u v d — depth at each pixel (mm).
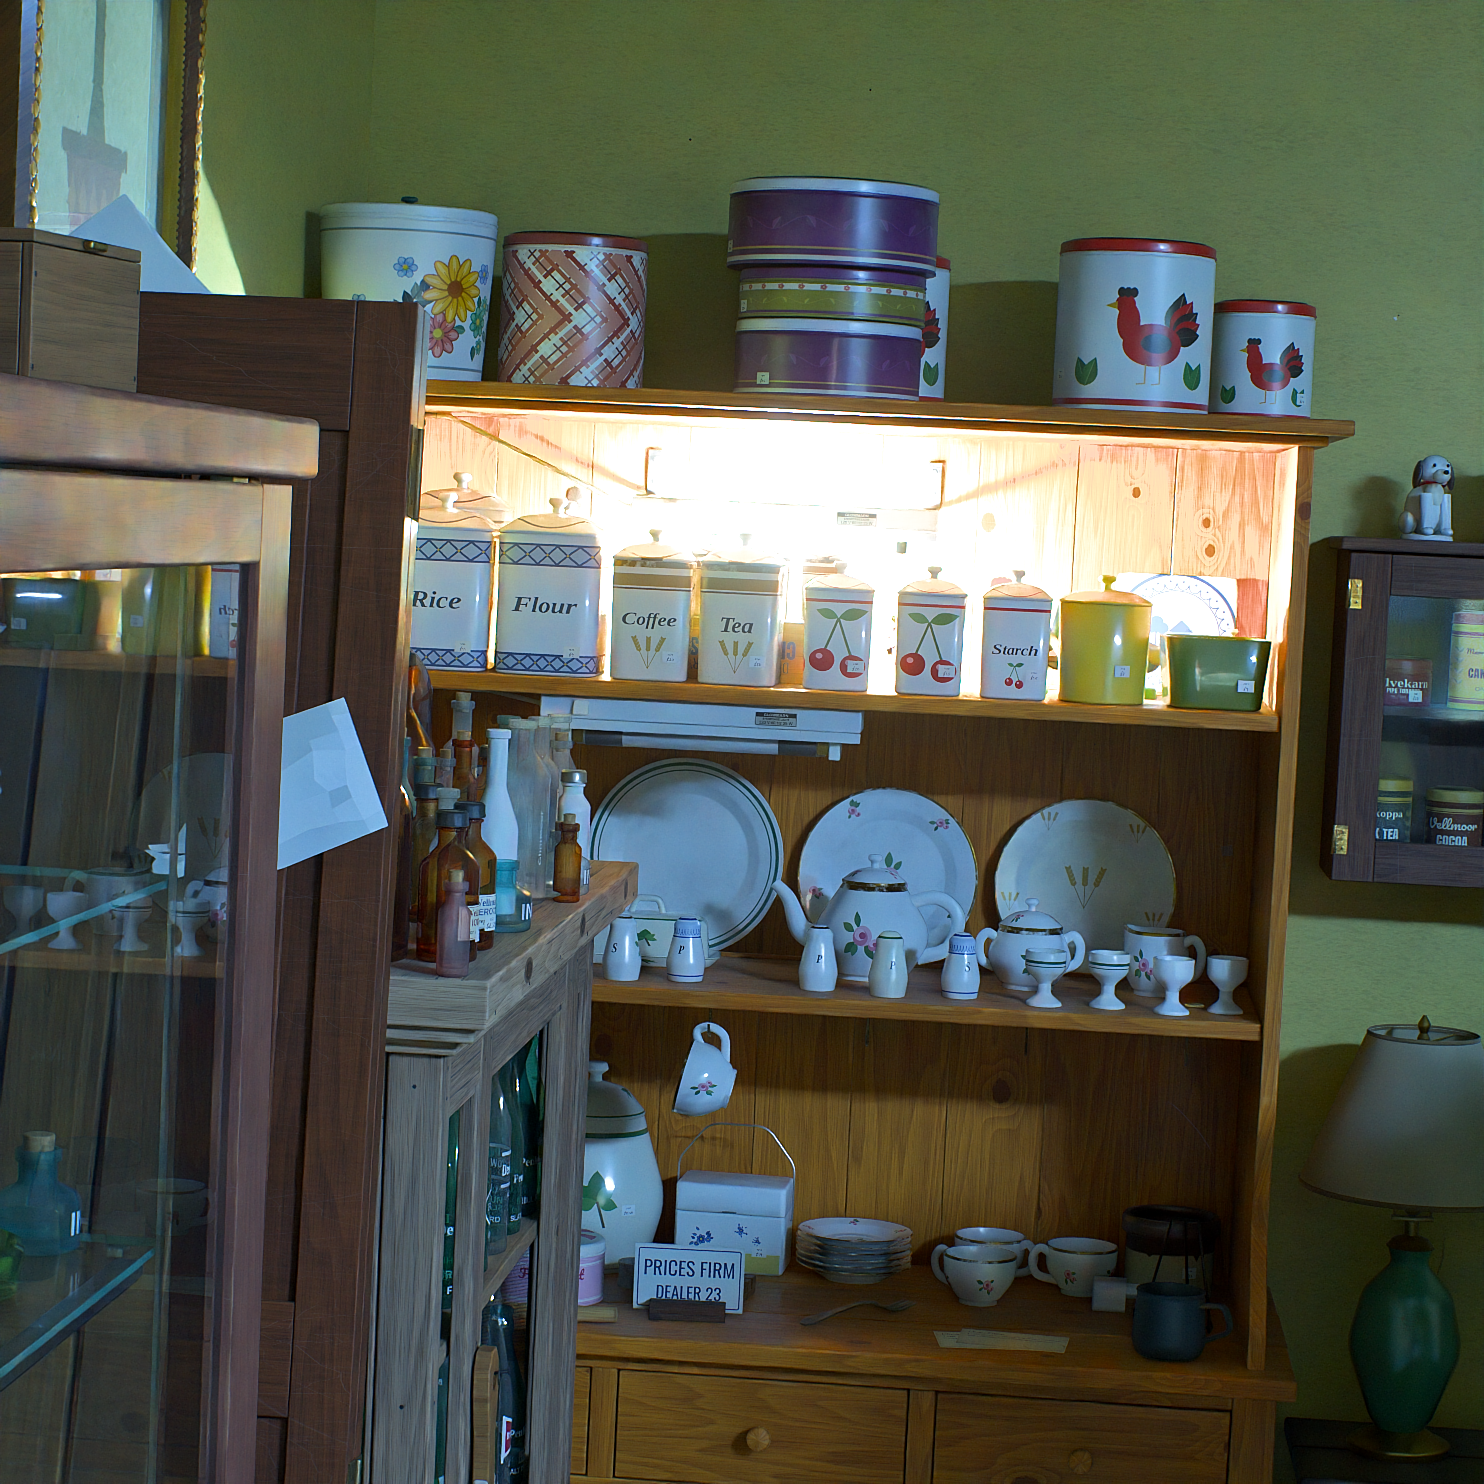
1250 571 4368
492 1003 2942
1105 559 4384
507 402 4032
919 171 4400
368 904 2866
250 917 2201
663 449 4425
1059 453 4380
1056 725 4402
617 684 4070
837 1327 4096
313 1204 2858
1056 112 4380
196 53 3427
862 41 4396
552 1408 3791
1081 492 4381
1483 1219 4418
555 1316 3775
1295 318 4195
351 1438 2859
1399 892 4402
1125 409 4056
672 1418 4029
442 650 4106
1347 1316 4441
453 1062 3031
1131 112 4371
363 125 4417
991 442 4387
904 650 4063
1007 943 4219
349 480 2885
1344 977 4415
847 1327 4099
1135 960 4216
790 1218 4409
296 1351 2854
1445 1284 4428
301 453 2213
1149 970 4207
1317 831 4407
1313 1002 4420
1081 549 4386
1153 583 4369
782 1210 4349
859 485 4405
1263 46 4352
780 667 4136
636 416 4080
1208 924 4400
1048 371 4401
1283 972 4014
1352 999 4416
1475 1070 4177
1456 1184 4120
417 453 2908
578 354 4112
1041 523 4388
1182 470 4368
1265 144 4359
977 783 4415
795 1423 4016
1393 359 4361
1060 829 4398
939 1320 4157
